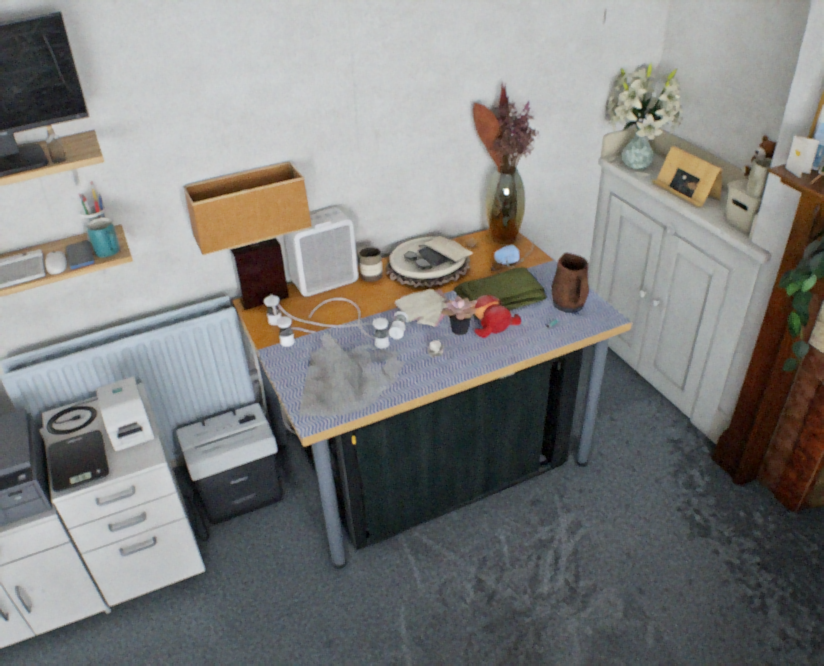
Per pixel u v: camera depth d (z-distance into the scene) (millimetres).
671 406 3224
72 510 2120
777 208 2416
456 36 2545
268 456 2683
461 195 2937
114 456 2202
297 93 2403
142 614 2457
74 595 2322
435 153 2774
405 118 2635
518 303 2580
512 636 2369
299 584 2550
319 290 2691
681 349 3078
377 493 2497
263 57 2286
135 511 2233
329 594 2516
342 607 2473
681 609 2422
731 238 2592
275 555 2651
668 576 2529
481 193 2977
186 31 2138
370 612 2456
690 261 2873
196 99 2264
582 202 3259
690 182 2815
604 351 2593
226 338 2612
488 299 2456
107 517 2195
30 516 2104
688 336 3013
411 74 2550
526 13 2616
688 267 2893
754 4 2510
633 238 3156
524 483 2897
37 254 2197
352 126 2559
